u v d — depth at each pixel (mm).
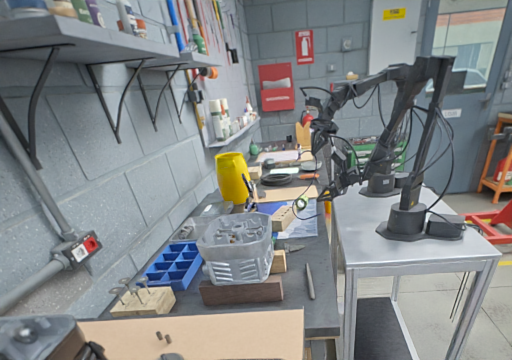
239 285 795
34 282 629
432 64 744
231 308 818
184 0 1517
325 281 890
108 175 924
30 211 664
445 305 2287
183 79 1511
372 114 3697
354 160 3616
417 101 3609
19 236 634
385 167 1352
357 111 3678
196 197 1607
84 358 444
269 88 3504
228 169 1432
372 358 1558
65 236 727
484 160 4026
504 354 1857
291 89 3501
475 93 3558
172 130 1363
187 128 1532
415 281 2582
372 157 962
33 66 684
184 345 549
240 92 2687
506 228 3267
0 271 592
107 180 916
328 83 3501
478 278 957
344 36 3239
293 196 1577
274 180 1842
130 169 1032
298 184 1848
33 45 531
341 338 1853
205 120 1745
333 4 3083
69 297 754
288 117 3720
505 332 2008
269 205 1495
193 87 1538
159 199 1218
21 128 648
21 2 471
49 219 710
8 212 612
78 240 742
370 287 2563
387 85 3511
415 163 917
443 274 2635
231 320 598
